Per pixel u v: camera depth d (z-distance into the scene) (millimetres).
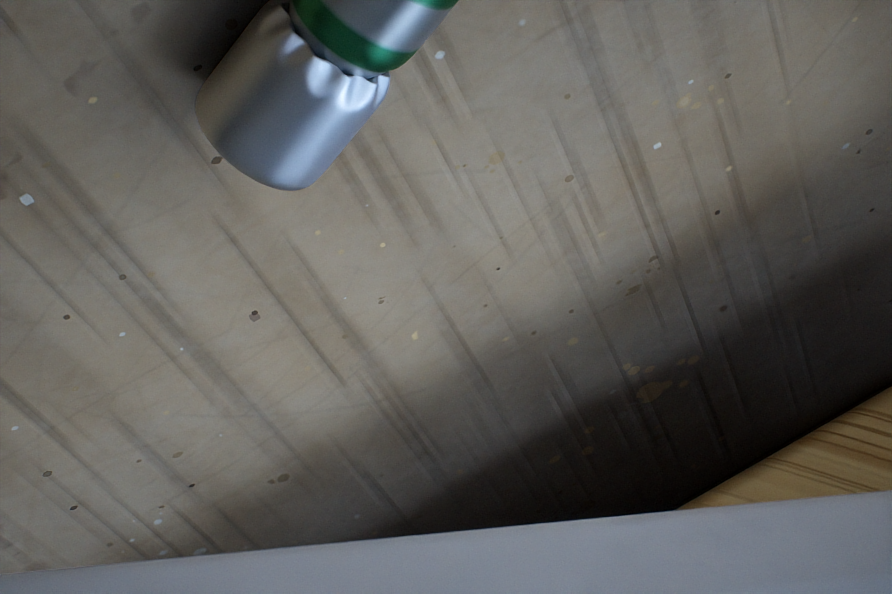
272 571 55
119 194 189
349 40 167
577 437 269
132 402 218
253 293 211
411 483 260
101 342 207
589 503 287
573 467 276
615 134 216
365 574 54
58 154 181
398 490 260
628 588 52
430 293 226
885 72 229
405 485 260
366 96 172
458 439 256
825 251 257
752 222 243
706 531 55
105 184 187
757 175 235
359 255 214
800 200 244
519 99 204
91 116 179
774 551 53
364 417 241
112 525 237
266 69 170
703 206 235
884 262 266
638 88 211
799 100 226
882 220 257
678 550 53
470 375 244
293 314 218
